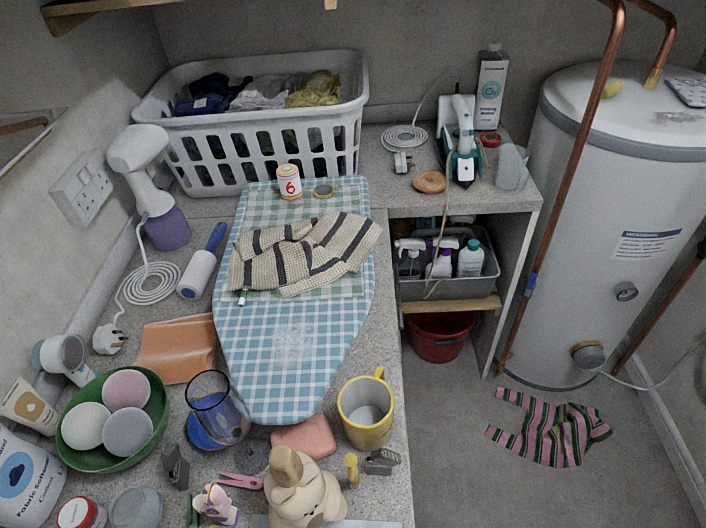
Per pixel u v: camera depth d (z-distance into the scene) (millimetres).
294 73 1186
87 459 618
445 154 1107
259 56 1160
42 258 716
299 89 1054
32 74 704
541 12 1119
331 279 749
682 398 1340
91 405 612
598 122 917
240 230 871
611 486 1346
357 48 1194
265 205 927
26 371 668
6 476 519
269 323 695
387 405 625
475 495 1363
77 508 543
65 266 771
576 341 1353
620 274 1117
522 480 1384
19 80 676
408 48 1192
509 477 1394
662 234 1010
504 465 1422
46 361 639
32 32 705
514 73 1239
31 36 703
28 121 660
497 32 1158
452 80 1258
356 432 570
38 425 620
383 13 1127
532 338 1438
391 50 1197
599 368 1547
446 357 1672
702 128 862
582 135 885
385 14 1129
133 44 1030
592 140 926
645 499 1309
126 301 874
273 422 578
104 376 677
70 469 631
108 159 804
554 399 1574
